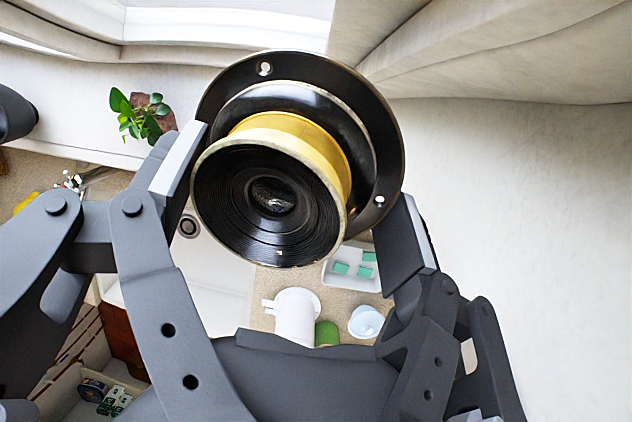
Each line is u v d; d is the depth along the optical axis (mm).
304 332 613
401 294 94
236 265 1002
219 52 340
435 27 80
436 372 55
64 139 411
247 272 1012
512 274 106
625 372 54
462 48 75
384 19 130
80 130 408
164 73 386
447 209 178
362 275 708
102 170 504
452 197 174
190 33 287
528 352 83
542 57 54
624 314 56
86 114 398
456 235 161
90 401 1672
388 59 145
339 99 89
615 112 65
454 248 161
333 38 201
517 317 96
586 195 72
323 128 87
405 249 97
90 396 1647
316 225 90
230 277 1020
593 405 58
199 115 102
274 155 75
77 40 247
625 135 62
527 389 77
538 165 99
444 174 190
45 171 610
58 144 418
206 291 1013
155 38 285
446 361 58
